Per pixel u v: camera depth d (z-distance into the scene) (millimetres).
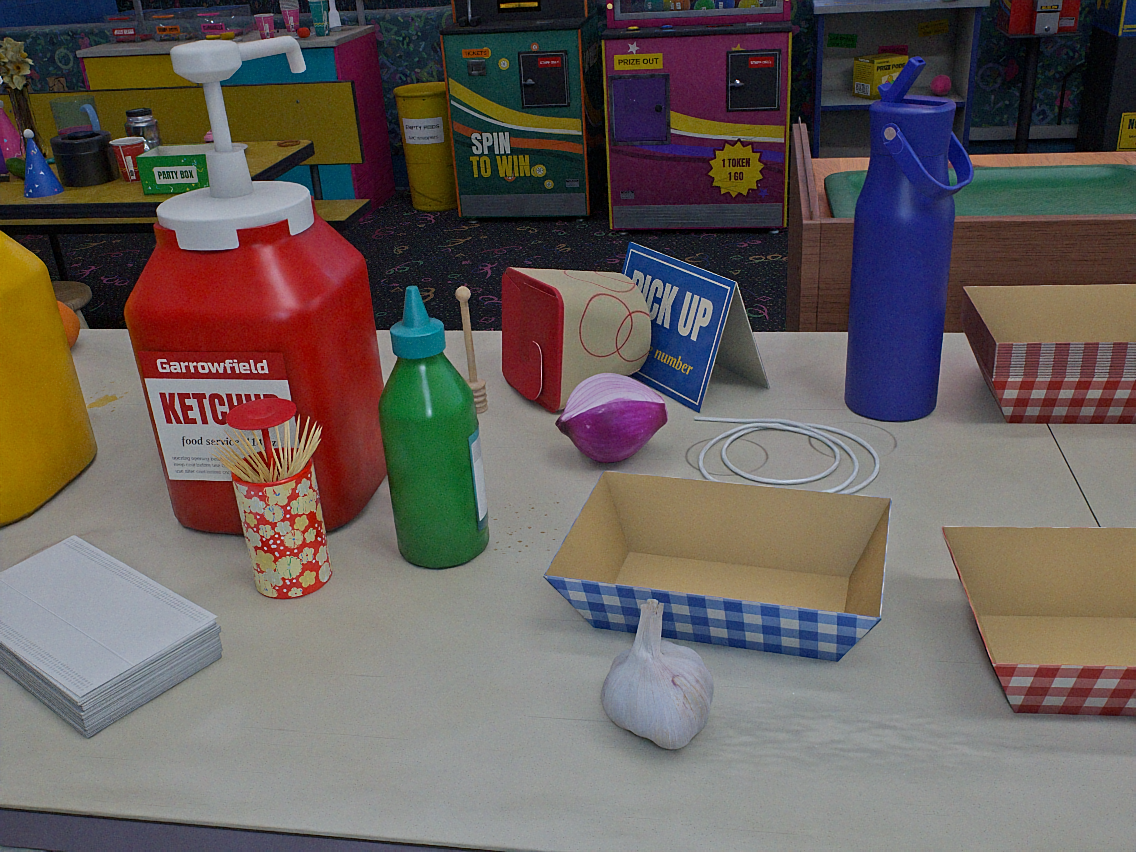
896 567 688
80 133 3016
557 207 5074
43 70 5904
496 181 5068
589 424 797
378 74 5542
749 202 4691
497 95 4892
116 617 640
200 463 741
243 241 693
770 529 693
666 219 4780
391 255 4808
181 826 535
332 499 753
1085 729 550
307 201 728
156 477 858
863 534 677
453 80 4895
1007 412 846
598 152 5316
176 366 710
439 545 705
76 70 5874
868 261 825
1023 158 1574
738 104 4516
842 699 581
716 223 4753
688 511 709
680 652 555
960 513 741
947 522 732
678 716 532
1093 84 4851
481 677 615
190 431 731
